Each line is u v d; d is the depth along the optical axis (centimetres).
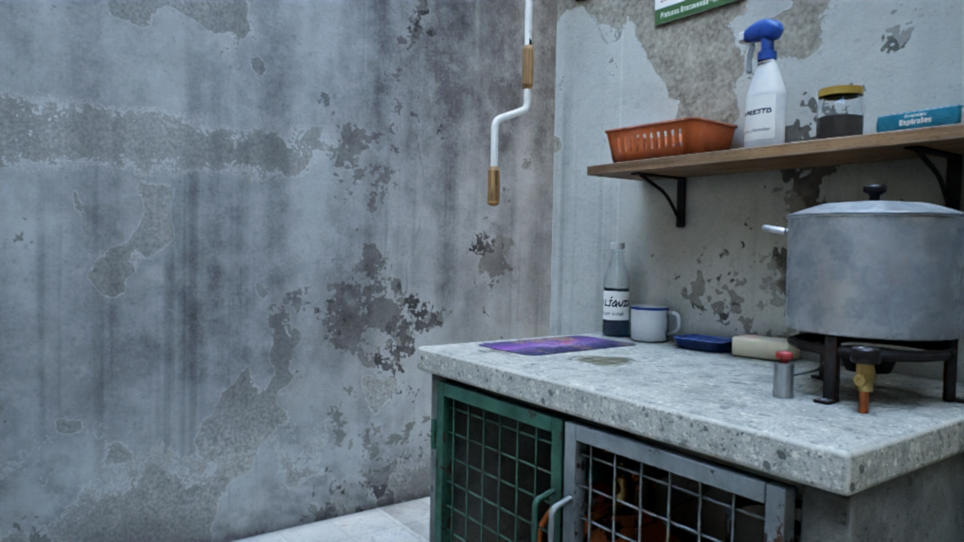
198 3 238.0
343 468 276.8
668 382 112.5
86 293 222.1
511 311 323.0
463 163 304.0
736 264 152.1
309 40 261.3
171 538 240.2
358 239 276.4
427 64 291.4
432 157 294.7
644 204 172.7
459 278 305.3
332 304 271.2
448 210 300.5
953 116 103.3
